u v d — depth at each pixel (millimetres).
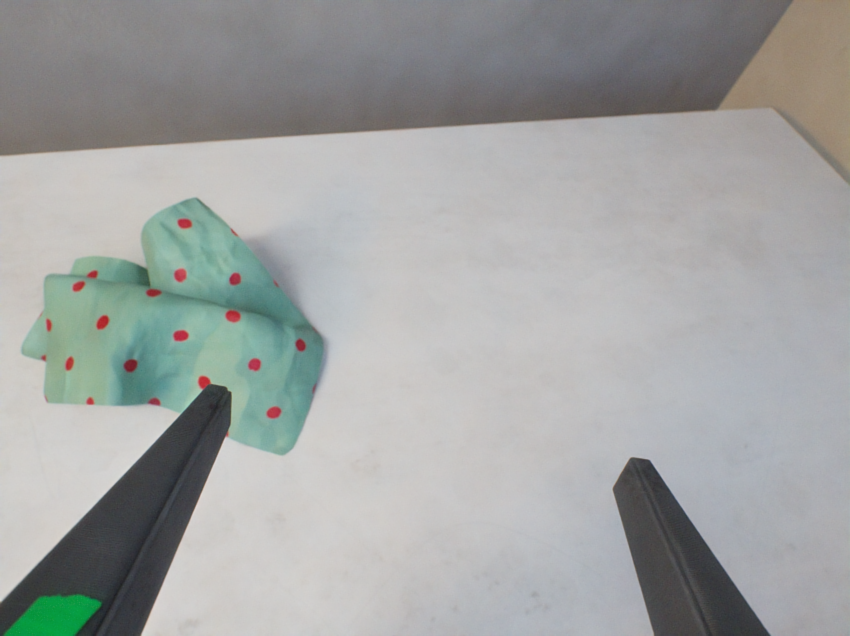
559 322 433
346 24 549
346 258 431
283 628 286
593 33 648
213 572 294
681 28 681
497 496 346
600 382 408
